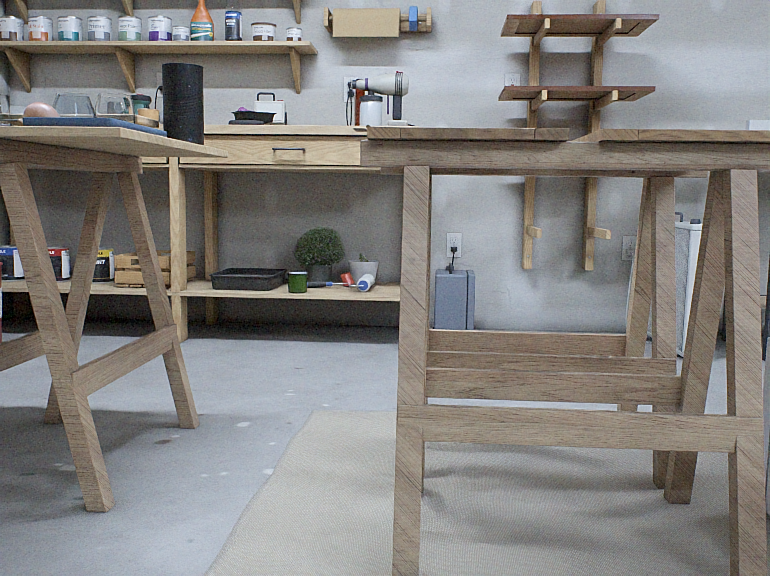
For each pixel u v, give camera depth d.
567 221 3.610
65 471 1.725
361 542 1.390
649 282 1.896
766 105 3.484
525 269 3.651
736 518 1.233
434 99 3.591
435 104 3.593
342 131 3.046
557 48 3.523
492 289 3.674
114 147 1.670
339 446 1.922
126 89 3.693
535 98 3.333
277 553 1.342
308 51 3.535
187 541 1.386
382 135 1.310
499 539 1.411
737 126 3.504
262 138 3.093
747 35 3.456
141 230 1.999
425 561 1.321
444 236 3.661
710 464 1.830
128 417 2.148
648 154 1.315
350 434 2.020
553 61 3.531
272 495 1.600
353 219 3.684
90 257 2.019
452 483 1.685
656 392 1.529
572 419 1.260
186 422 2.050
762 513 1.226
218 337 3.371
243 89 3.651
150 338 1.874
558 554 1.355
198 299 3.787
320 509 1.534
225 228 3.736
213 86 3.660
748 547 1.221
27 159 1.515
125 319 3.815
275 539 1.396
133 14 3.643
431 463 1.809
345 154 3.075
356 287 3.442
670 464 1.583
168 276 3.291
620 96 3.308
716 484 1.701
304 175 3.677
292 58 3.465
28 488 1.623
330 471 1.746
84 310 2.066
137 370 2.720
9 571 1.267
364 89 3.111
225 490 1.628
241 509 1.531
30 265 1.459
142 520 1.473
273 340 3.320
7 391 2.408
